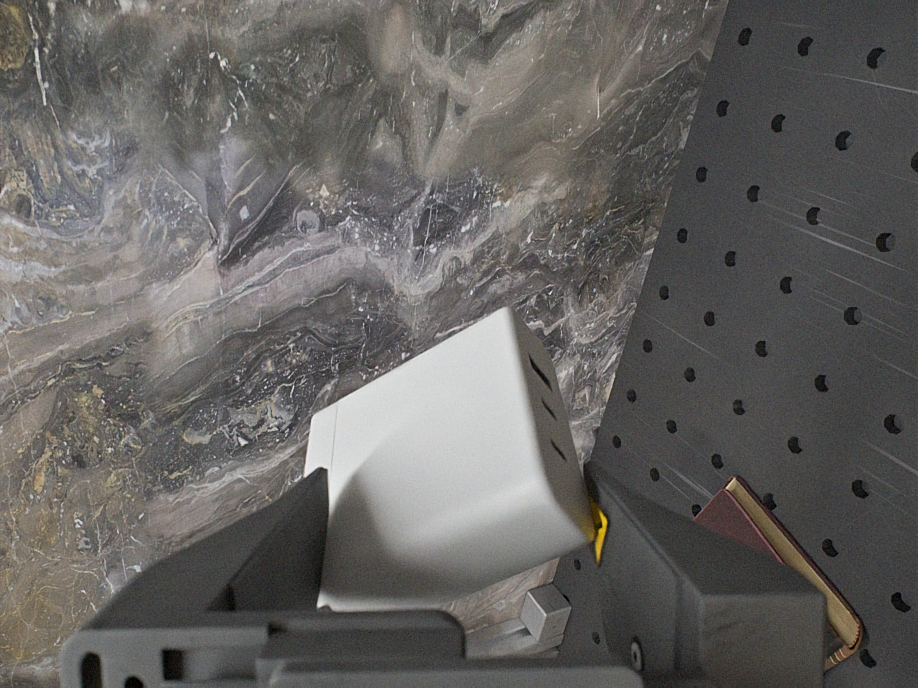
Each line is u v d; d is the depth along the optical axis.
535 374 0.194
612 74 0.510
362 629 0.107
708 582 0.116
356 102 0.430
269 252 0.447
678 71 0.537
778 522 0.522
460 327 0.550
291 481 0.540
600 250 0.584
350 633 0.106
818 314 0.486
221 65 0.385
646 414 0.635
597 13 0.481
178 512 0.504
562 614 0.746
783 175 0.501
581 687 0.094
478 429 0.178
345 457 0.203
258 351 0.476
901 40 0.426
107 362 0.430
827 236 0.476
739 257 0.538
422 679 0.094
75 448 0.445
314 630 0.107
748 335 0.536
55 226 0.382
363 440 0.203
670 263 0.598
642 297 0.629
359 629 0.107
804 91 0.483
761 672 0.113
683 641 0.119
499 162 0.498
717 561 0.124
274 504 0.158
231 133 0.404
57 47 0.346
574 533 0.164
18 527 0.451
